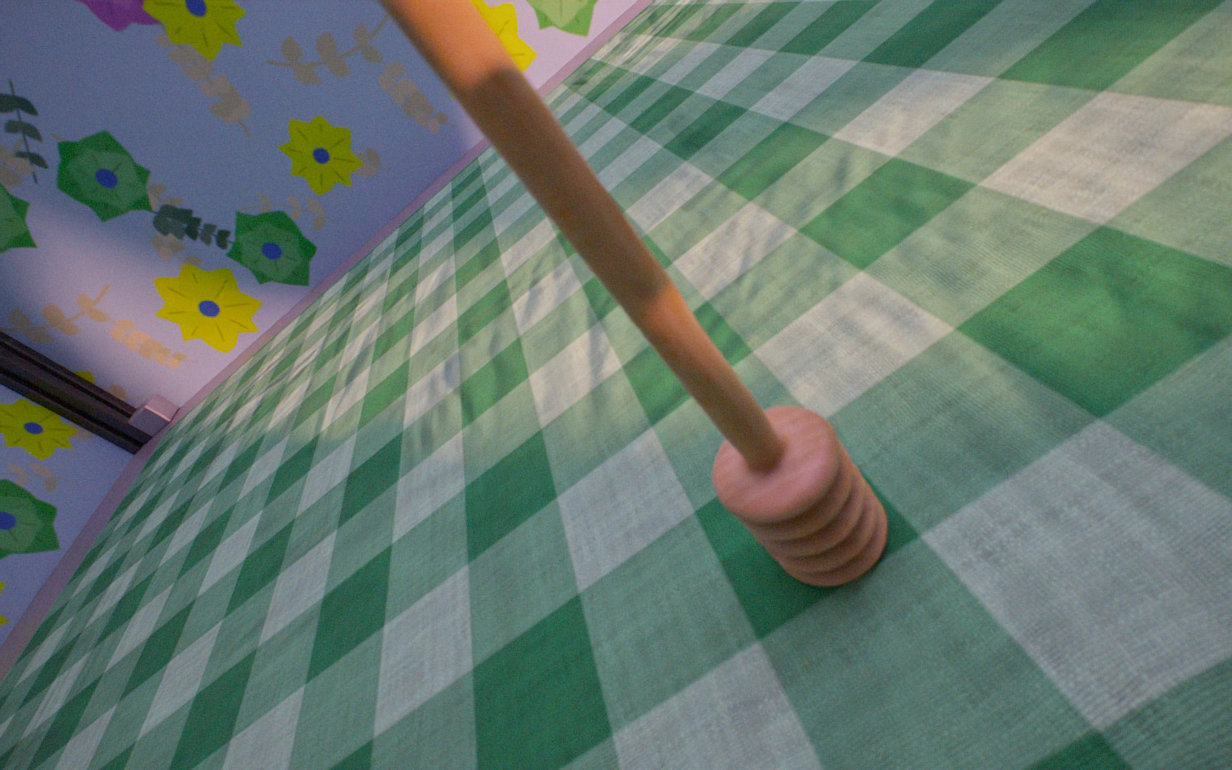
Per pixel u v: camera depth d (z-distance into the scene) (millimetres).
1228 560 72
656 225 224
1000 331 110
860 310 134
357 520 218
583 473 157
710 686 101
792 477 84
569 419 177
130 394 620
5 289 542
